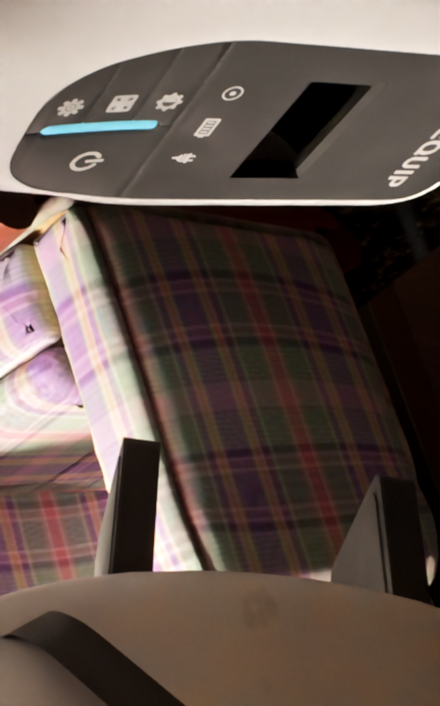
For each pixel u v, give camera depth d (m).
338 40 0.196
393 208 0.402
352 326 0.335
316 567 0.282
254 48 0.191
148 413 0.270
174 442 0.271
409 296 1.994
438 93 0.221
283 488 0.286
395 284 1.989
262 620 0.099
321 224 0.366
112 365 0.275
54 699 0.094
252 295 0.312
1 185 0.202
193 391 0.280
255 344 0.303
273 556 0.274
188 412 0.276
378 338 1.921
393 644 0.100
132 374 0.273
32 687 0.096
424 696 0.097
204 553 0.263
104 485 0.375
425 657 0.101
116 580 0.105
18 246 0.298
